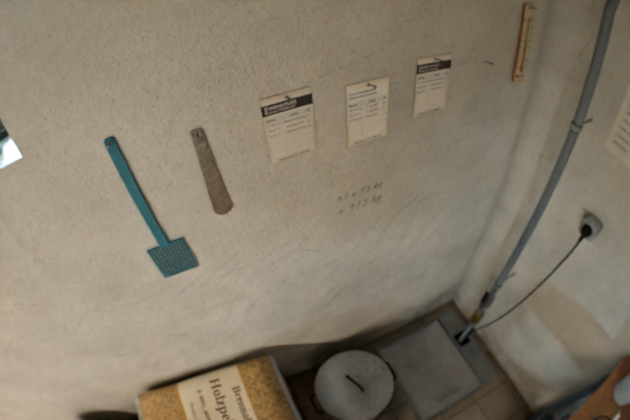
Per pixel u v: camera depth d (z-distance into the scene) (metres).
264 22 0.548
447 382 1.620
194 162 0.679
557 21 0.755
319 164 0.823
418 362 1.723
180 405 1.117
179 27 0.492
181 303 0.954
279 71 0.625
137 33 0.466
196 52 0.535
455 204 1.215
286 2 0.536
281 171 0.791
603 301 0.903
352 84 0.708
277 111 0.680
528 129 1.056
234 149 0.700
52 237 0.625
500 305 1.522
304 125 0.729
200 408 1.111
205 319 1.054
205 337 1.128
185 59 0.534
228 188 0.759
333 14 0.585
